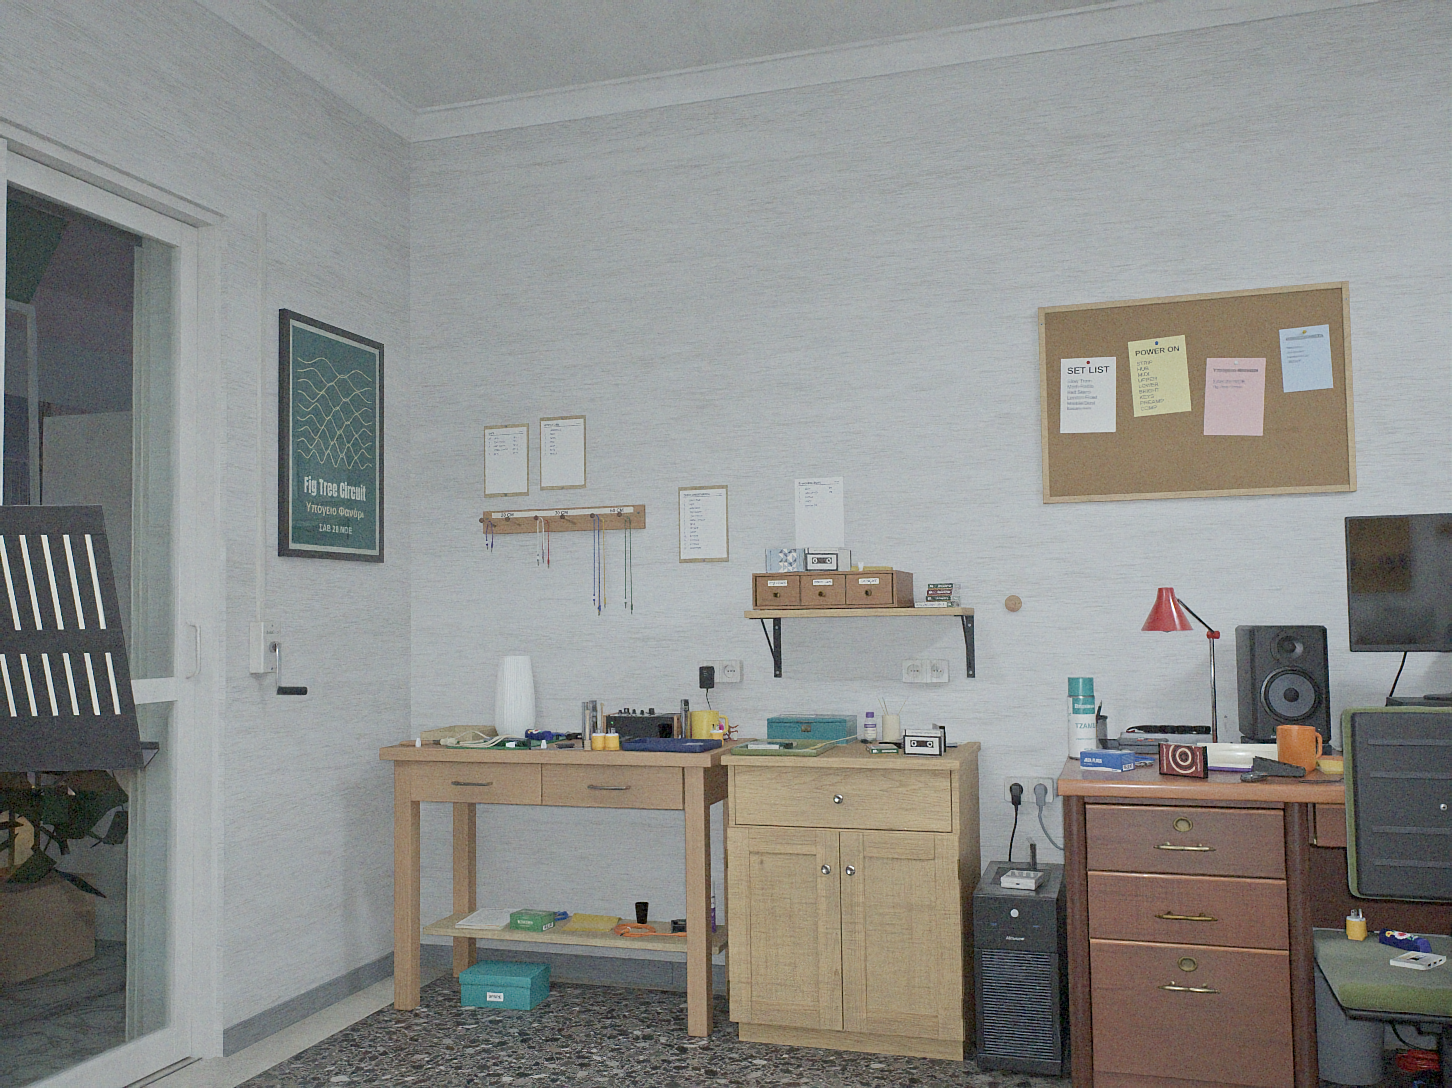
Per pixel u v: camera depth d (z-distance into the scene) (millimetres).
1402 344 3323
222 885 3287
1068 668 3540
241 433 3403
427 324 4209
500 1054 3252
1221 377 3442
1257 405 3411
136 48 3081
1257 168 3450
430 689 4144
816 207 3822
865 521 3733
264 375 3480
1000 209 3655
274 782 3491
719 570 3863
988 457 3633
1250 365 3421
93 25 2953
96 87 2956
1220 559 3433
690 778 3404
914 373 3709
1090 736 3119
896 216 3746
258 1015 3383
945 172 3708
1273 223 3432
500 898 4034
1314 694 3098
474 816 4011
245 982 3355
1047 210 3614
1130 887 2720
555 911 3975
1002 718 3588
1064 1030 3159
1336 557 3347
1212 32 3501
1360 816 2345
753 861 3296
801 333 3818
